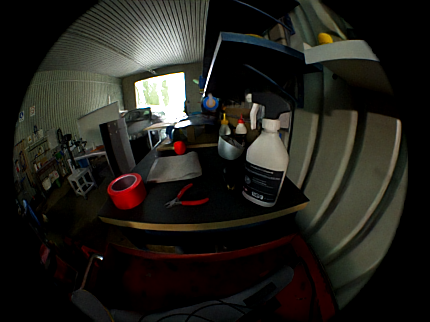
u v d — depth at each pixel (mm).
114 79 4335
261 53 170
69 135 1010
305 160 274
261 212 244
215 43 420
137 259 211
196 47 3445
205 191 327
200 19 1620
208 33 321
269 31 228
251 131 607
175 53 3763
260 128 501
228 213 252
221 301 103
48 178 1133
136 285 142
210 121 674
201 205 279
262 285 122
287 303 88
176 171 403
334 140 166
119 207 250
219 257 223
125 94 5563
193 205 279
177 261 225
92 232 858
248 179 264
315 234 205
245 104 678
